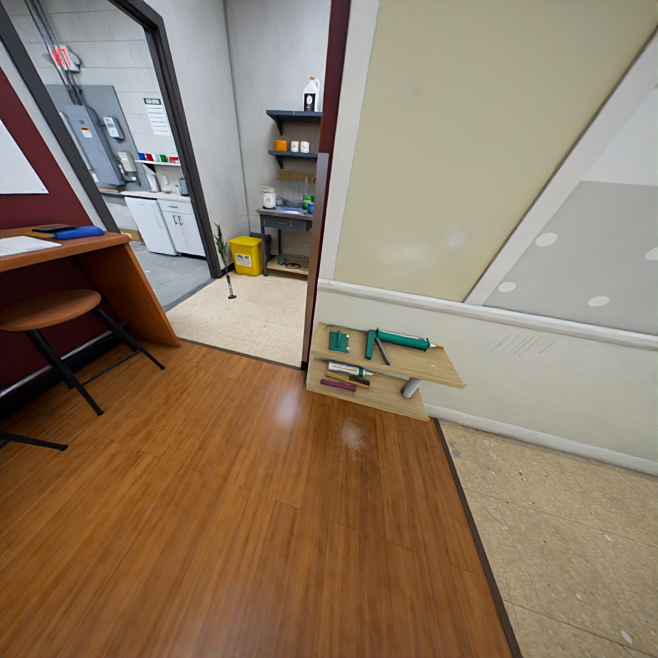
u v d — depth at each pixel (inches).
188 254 119.60
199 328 65.90
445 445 41.03
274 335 66.02
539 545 30.07
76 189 42.50
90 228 34.98
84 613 22.58
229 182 92.72
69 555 25.82
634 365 27.77
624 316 24.42
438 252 25.21
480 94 16.98
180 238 110.76
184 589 24.41
